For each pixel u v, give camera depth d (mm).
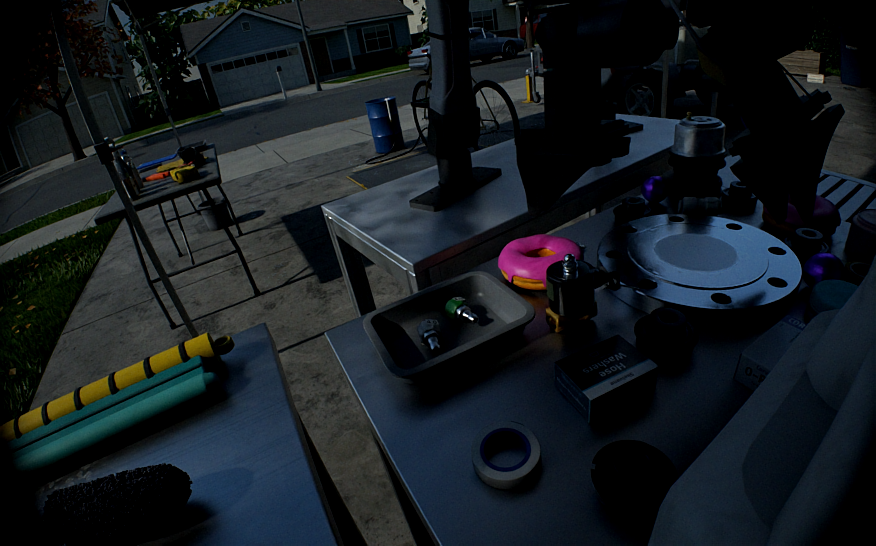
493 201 686
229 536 283
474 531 267
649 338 373
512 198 684
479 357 413
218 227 3582
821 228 470
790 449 110
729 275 421
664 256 474
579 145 400
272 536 281
